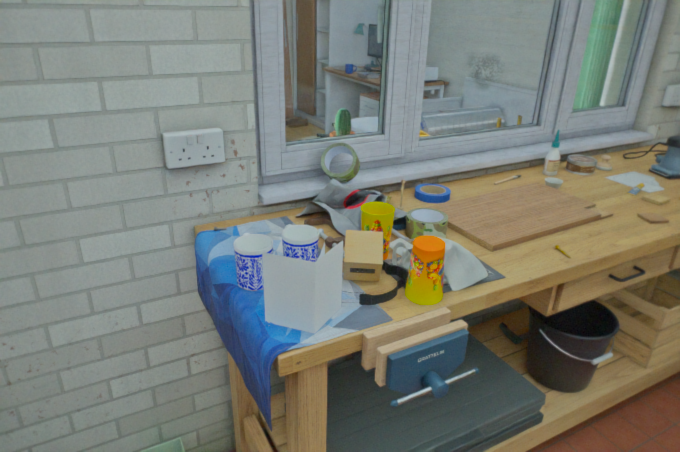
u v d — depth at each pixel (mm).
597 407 1752
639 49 2073
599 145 2032
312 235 1154
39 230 1194
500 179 1785
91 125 1161
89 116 1152
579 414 1705
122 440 1533
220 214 1401
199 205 1361
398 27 1495
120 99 1169
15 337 1263
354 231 1102
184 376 1551
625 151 2160
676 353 1945
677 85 2166
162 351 1480
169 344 1482
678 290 2145
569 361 1665
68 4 1053
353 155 1476
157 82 1193
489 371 1673
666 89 2166
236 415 1615
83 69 1111
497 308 2196
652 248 1368
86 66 1112
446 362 974
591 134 2140
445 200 1569
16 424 1352
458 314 1074
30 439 1388
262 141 1428
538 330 1685
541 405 1591
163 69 1189
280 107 1419
